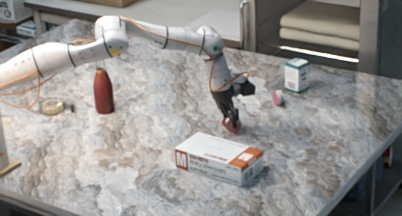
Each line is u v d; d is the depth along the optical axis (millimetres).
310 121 2723
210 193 2332
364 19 3083
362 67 3169
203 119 2775
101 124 2777
